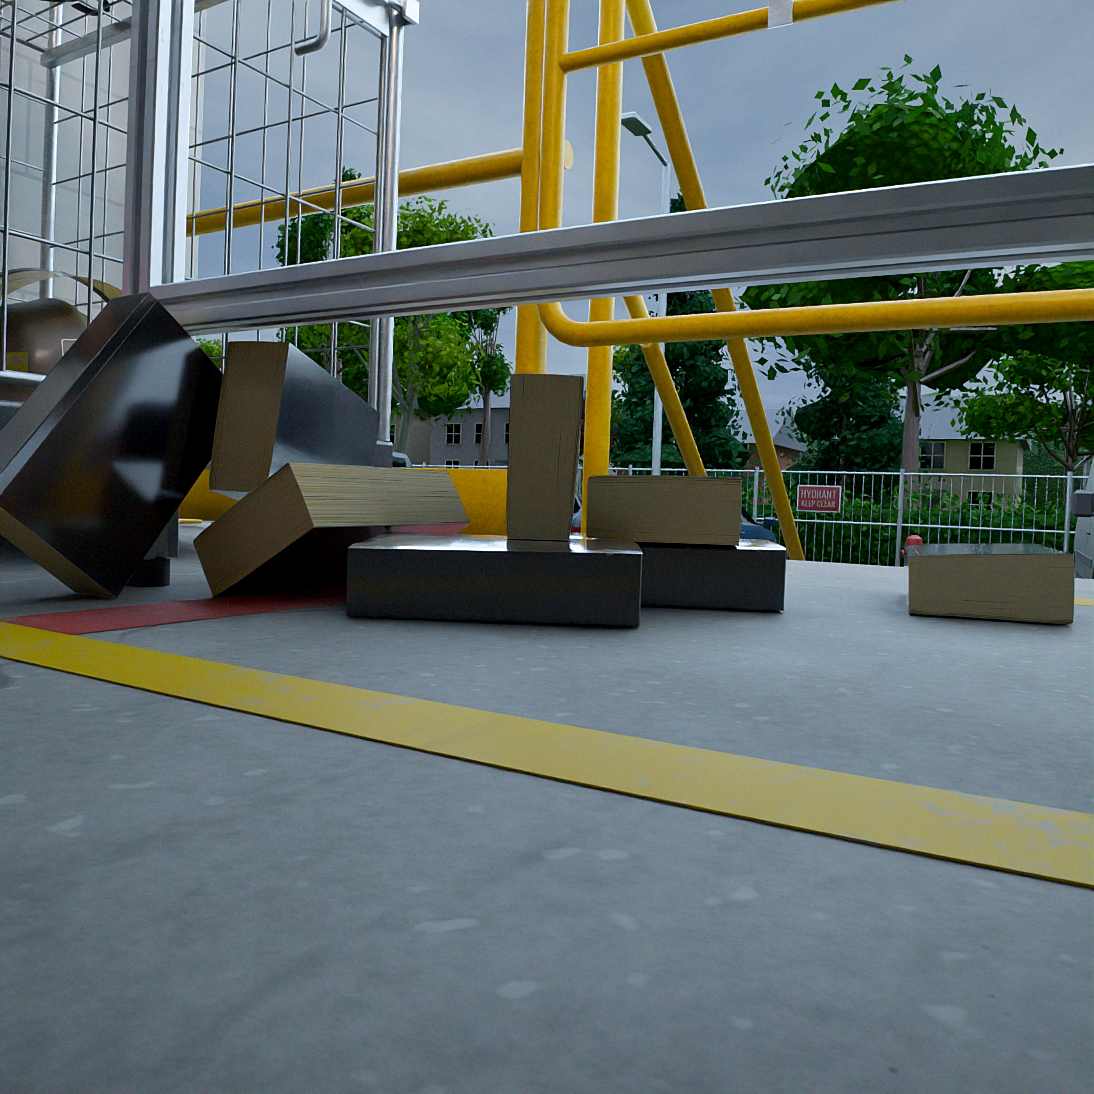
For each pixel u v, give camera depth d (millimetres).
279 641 440
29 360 1086
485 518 1364
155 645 416
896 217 394
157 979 133
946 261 396
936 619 622
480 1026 125
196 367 620
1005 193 366
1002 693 371
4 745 248
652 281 450
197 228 1700
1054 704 352
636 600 523
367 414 757
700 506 624
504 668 392
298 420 638
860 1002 134
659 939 152
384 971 139
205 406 628
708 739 285
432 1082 112
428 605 529
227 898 162
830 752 274
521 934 153
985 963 146
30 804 204
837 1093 112
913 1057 120
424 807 214
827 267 410
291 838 191
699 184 1749
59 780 221
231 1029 122
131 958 139
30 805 203
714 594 631
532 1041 122
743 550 628
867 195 393
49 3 1489
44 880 165
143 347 584
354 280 549
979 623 607
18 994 127
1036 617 610
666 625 547
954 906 168
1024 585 612
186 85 651
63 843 183
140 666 362
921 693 367
